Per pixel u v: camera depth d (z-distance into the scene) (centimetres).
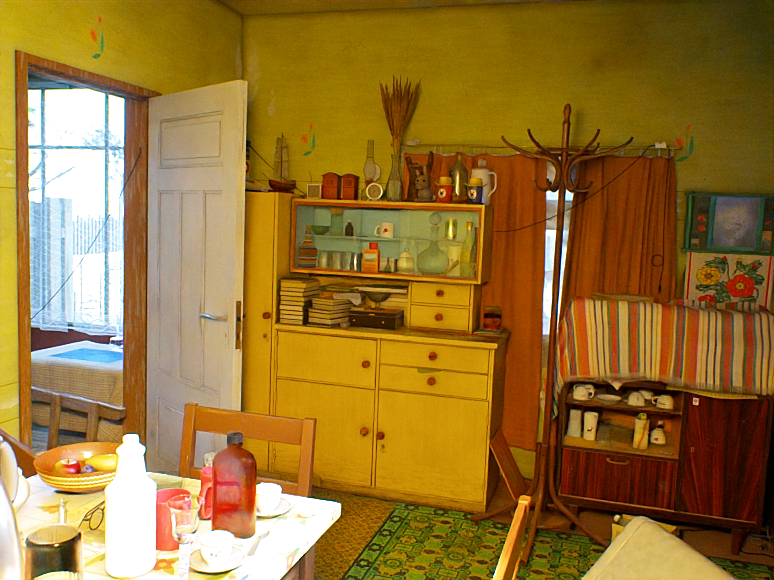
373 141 400.5
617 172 359.9
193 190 311.6
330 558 295.9
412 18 388.3
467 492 348.9
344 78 402.3
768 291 341.7
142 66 332.2
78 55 292.5
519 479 364.9
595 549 315.2
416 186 366.2
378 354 356.2
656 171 354.6
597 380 323.2
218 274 300.6
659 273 357.4
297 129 413.1
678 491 317.1
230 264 292.1
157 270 338.8
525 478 391.7
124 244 353.9
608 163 360.4
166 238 332.5
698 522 319.3
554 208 378.0
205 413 202.3
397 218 392.4
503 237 377.5
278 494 157.4
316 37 405.0
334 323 368.2
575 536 327.7
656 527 136.0
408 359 351.8
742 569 301.8
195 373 316.7
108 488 127.9
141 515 127.6
